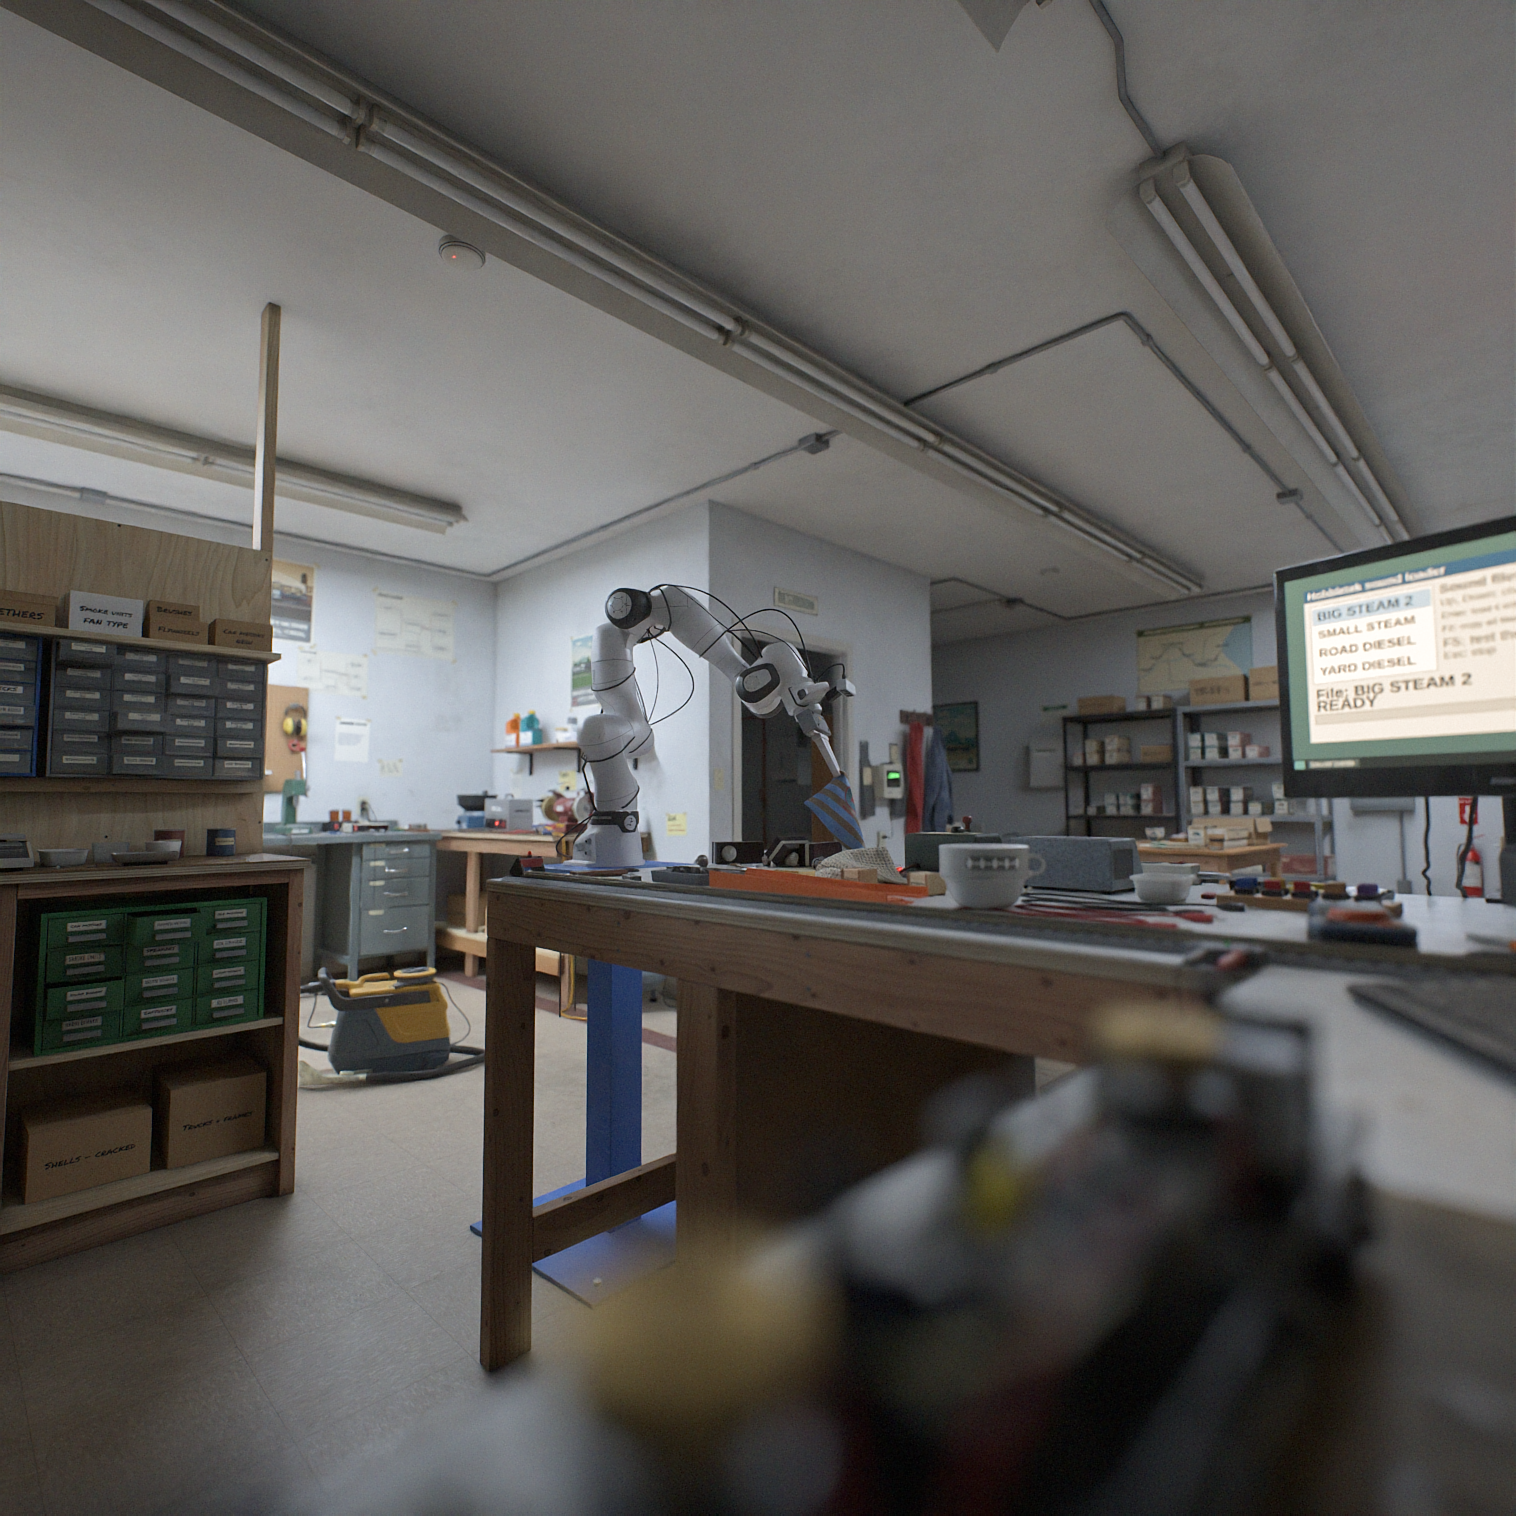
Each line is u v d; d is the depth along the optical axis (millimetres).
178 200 2308
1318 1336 214
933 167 2203
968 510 4770
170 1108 2149
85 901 2195
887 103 2001
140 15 1685
